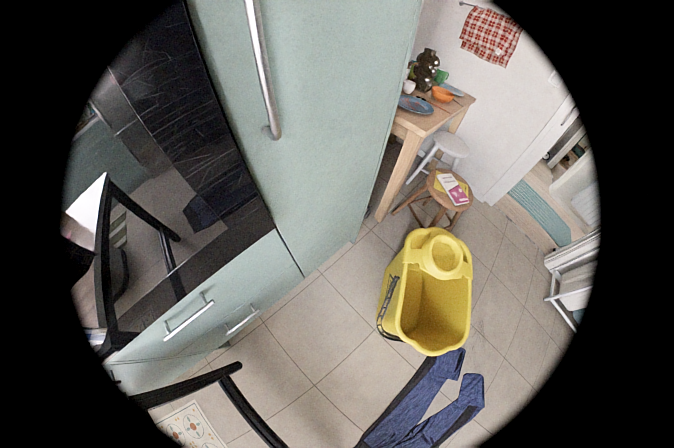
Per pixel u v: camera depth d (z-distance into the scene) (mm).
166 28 62
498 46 549
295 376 750
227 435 523
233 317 565
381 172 1494
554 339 680
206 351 606
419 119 622
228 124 176
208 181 184
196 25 82
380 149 496
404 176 847
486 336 806
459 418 557
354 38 189
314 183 385
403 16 194
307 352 821
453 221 996
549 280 939
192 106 120
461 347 793
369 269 1066
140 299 189
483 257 1089
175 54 80
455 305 633
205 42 99
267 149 240
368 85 280
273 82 175
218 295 398
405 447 506
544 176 1685
